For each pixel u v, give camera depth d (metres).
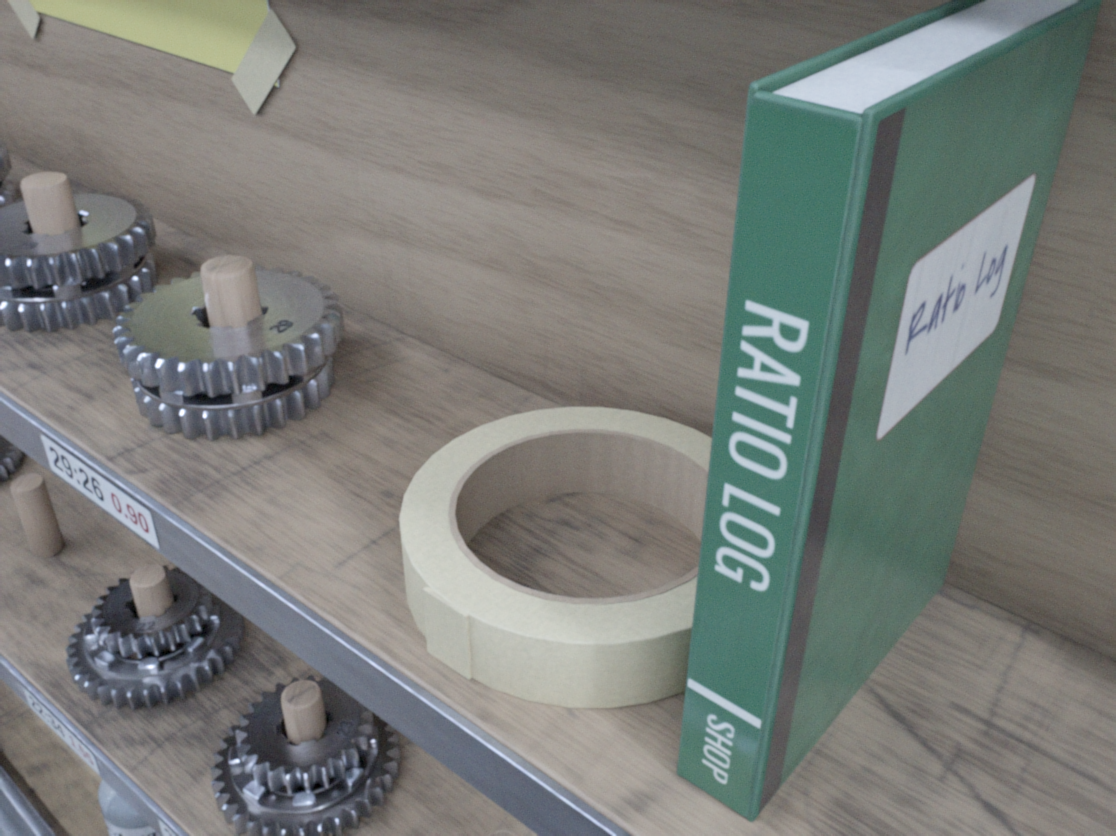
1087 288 0.264
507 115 0.365
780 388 0.194
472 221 0.398
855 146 0.166
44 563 0.659
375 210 0.432
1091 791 0.264
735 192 0.319
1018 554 0.308
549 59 0.343
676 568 0.331
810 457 0.198
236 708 0.566
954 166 0.198
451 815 0.513
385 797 0.521
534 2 0.337
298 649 0.326
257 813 0.497
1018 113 0.216
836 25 0.277
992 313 0.256
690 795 0.262
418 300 0.439
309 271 0.481
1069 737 0.278
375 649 0.302
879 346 0.202
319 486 0.364
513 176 0.375
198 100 0.481
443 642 0.292
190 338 0.380
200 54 0.463
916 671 0.297
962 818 0.258
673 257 0.344
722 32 0.299
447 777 0.531
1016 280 0.262
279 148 0.457
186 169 0.512
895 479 0.243
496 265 0.400
